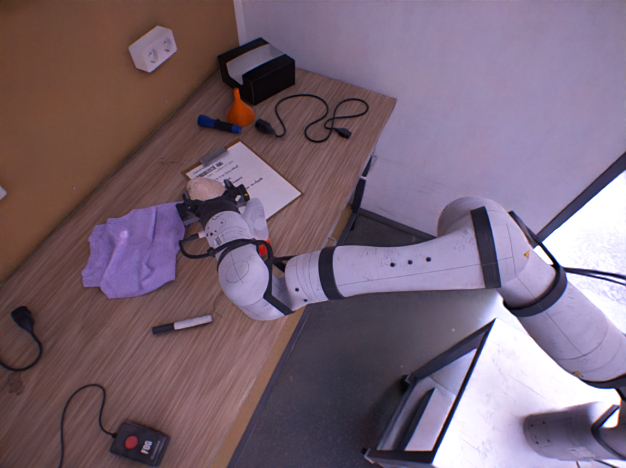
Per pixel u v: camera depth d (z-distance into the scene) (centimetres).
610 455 55.3
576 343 43.0
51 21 74.7
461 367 166.1
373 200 196.3
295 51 143.4
